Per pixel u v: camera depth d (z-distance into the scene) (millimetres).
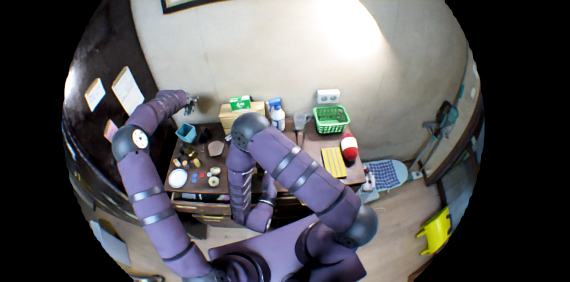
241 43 804
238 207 559
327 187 376
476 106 690
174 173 894
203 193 843
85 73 362
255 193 838
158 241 265
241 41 797
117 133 303
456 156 1077
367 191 1380
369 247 1205
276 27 755
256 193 838
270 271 450
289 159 397
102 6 307
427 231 972
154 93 901
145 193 289
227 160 504
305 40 804
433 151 1333
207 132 1025
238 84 969
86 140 388
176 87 953
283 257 485
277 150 406
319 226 468
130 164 293
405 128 1295
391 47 805
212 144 1012
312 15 714
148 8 602
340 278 409
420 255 942
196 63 860
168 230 285
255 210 617
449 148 1165
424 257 886
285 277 429
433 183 1467
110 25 450
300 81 970
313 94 1035
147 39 721
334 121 1106
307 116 1158
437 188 1425
